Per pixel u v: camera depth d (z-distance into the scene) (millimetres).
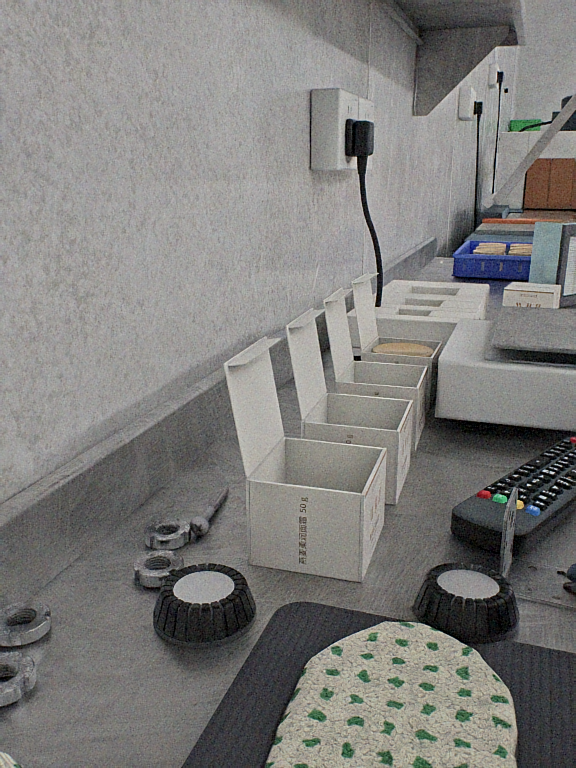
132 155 452
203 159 548
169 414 482
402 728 260
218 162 574
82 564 388
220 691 293
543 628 334
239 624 326
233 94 589
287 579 374
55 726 275
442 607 324
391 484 453
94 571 381
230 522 434
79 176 402
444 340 756
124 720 278
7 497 369
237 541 412
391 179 1258
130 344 471
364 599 356
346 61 909
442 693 277
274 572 380
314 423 457
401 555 397
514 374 548
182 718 279
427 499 464
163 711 282
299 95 748
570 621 339
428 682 283
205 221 561
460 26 1327
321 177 851
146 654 316
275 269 726
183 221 526
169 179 500
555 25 5132
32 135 362
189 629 319
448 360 564
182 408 499
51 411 398
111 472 418
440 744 252
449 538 415
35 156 365
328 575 375
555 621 339
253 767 253
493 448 549
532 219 2154
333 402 518
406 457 492
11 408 366
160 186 489
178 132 506
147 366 495
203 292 570
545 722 274
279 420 426
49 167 377
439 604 326
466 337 639
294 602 350
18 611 335
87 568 384
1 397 358
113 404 458
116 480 424
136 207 462
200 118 537
